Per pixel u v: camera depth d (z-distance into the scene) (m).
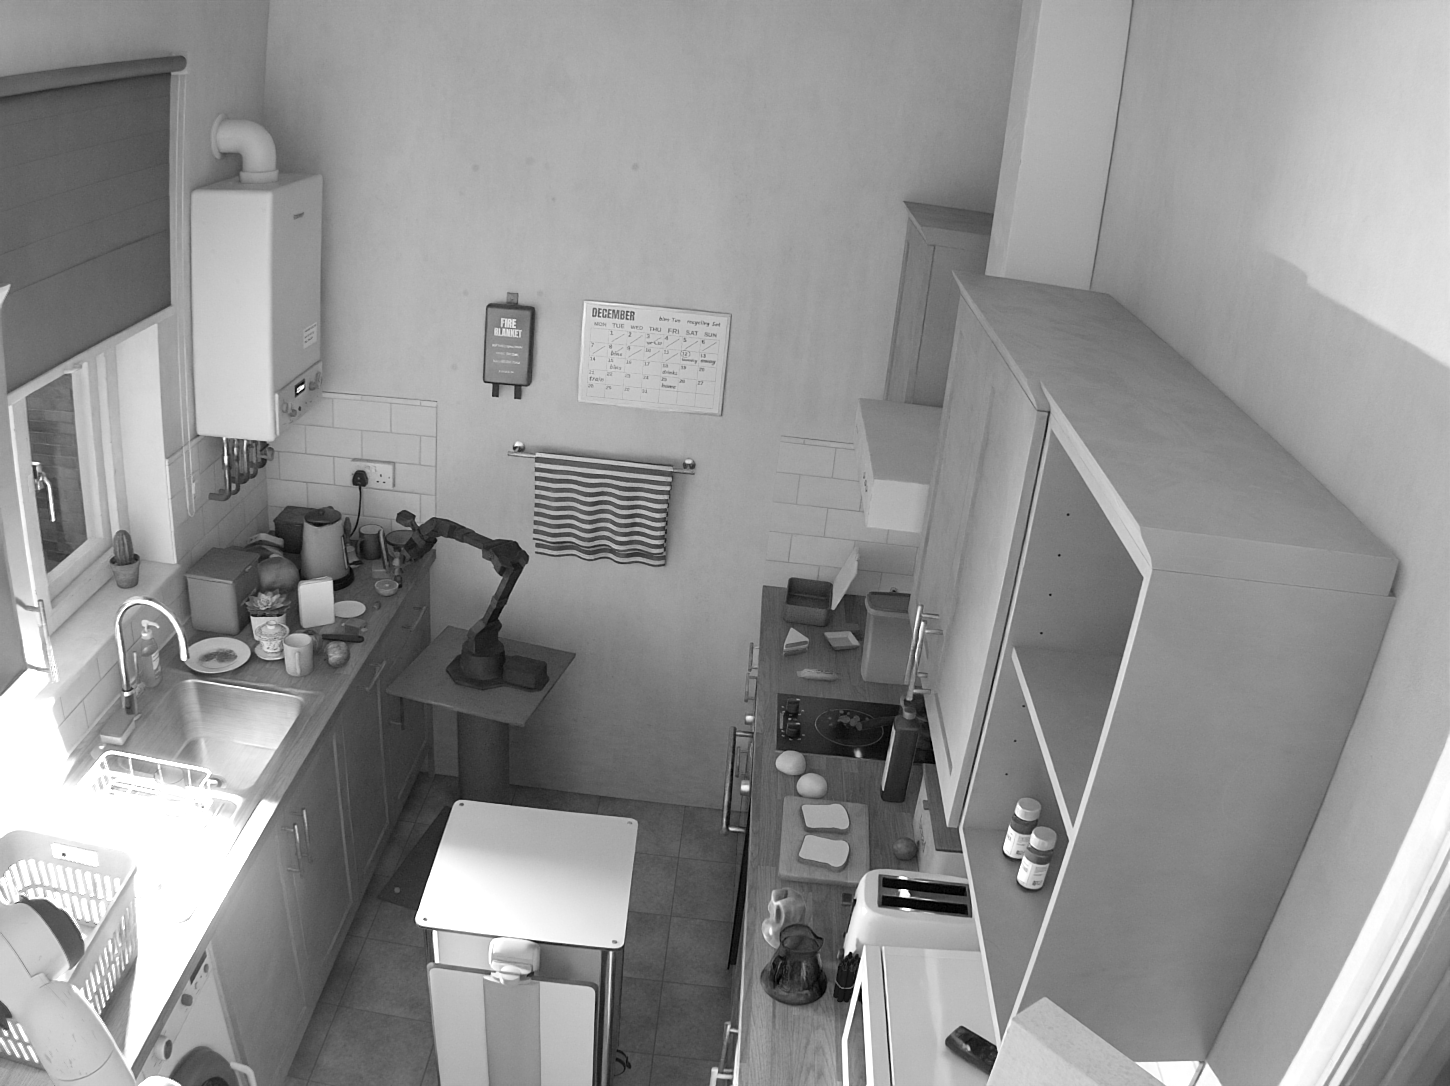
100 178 2.419
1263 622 1.182
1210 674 1.209
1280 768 1.256
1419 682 1.099
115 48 2.369
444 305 3.556
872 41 3.196
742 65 3.240
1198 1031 1.431
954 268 2.942
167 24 2.590
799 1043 2.103
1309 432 1.426
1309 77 1.436
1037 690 1.651
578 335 3.584
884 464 2.630
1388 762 1.139
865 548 3.824
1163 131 2.078
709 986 3.429
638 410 3.675
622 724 4.134
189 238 2.985
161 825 2.425
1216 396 1.677
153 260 2.762
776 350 3.583
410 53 3.241
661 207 3.418
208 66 2.878
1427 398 1.130
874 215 3.405
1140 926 1.353
